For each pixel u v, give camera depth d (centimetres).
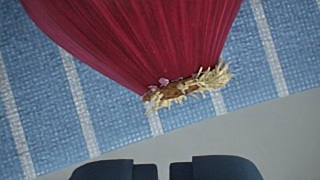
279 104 30.0
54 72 29.3
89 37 24.0
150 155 29.5
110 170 12.5
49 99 29.2
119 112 29.4
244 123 29.8
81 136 29.2
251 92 29.8
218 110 29.7
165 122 29.5
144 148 29.5
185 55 24.1
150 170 12.6
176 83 24.5
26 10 25.3
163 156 29.5
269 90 29.9
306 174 29.9
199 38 24.1
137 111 29.4
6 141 29.0
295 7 30.2
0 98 29.1
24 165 29.0
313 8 30.2
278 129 29.9
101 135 29.3
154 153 29.5
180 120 29.5
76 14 23.6
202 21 23.9
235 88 29.8
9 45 29.3
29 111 29.1
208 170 12.4
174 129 29.5
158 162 29.5
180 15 23.5
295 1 30.2
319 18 30.2
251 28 30.0
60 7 23.7
